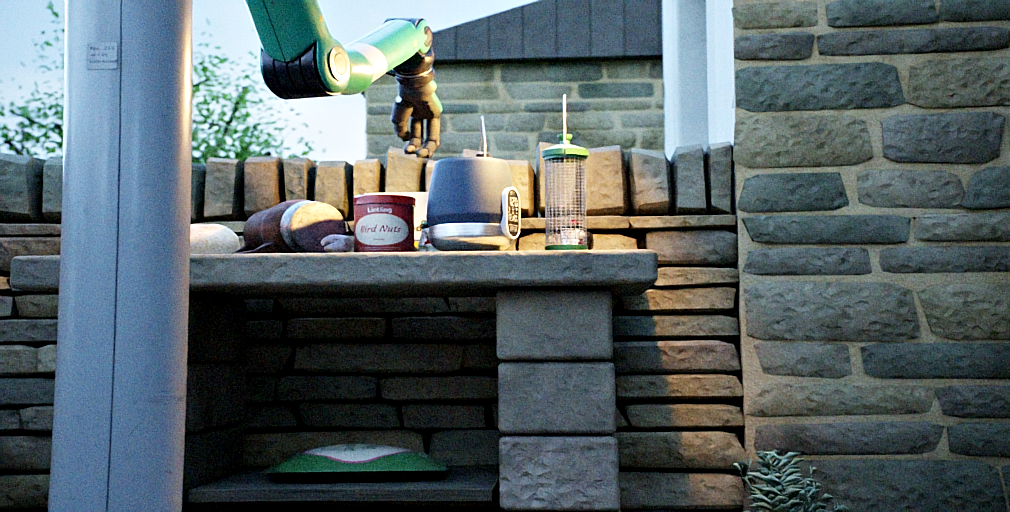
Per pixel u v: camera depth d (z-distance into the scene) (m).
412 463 2.071
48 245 2.471
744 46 2.425
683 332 2.378
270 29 1.638
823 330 2.352
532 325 1.968
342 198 2.447
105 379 1.179
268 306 2.432
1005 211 2.364
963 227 2.355
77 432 1.177
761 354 2.360
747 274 2.382
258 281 1.945
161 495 1.193
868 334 2.346
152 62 1.227
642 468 2.375
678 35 3.883
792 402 2.343
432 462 2.110
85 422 1.176
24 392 2.443
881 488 2.307
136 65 1.220
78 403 1.181
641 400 2.390
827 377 2.348
